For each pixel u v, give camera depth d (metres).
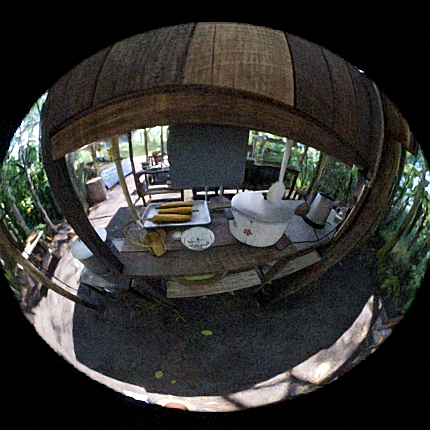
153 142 12.760
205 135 0.182
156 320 0.673
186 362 0.355
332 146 0.171
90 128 0.083
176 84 0.076
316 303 0.751
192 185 0.247
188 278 0.769
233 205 0.478
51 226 0.938
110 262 0.284
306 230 0.594
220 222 0.629
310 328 0.526
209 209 0.729
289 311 0.751
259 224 0.398
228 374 0.251
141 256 0.417
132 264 0.379
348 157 0.193
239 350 0.477
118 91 0.056
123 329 0.498
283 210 0.417
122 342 0.373
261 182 2.328
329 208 0.529
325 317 0.570
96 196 2.175
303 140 0.162
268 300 0.883
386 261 0.662
